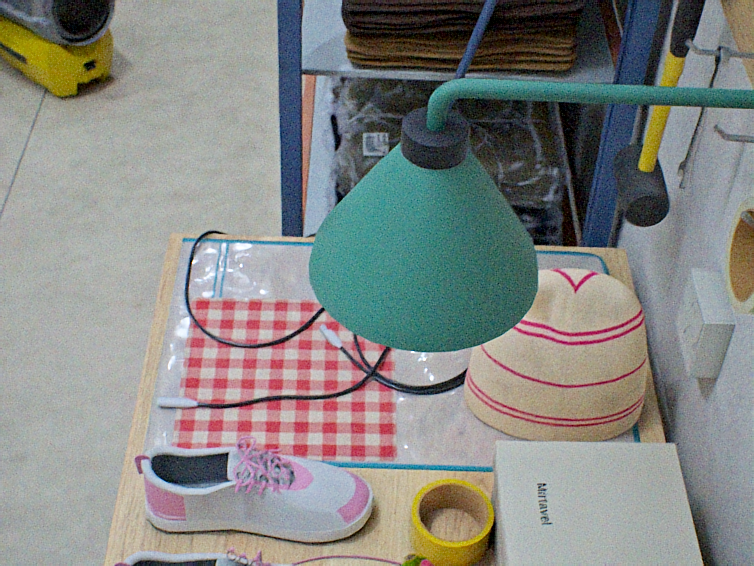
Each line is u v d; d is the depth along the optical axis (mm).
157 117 3270
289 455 1447
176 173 3101
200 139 3209
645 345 1435
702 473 1404
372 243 763
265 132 3244
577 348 1391
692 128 1497
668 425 1561
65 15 3308
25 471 2399
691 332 1347
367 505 1361
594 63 1769
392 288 760
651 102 728
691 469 1449
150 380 1525
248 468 1332
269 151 3185
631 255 1805
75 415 2509
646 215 1462
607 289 1379
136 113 3279
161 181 3075
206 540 1357
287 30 1623
